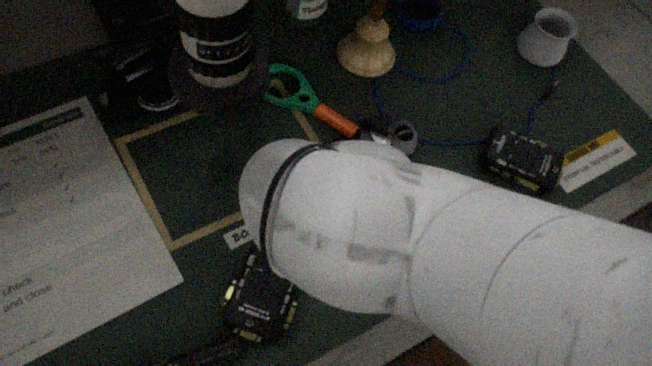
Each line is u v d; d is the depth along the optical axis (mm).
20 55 694
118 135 652
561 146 714
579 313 163
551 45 742
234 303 546
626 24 841
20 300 550
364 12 790
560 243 186
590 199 680
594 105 753
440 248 228
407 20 772
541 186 652
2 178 609
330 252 244
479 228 217
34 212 595
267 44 742
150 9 735
